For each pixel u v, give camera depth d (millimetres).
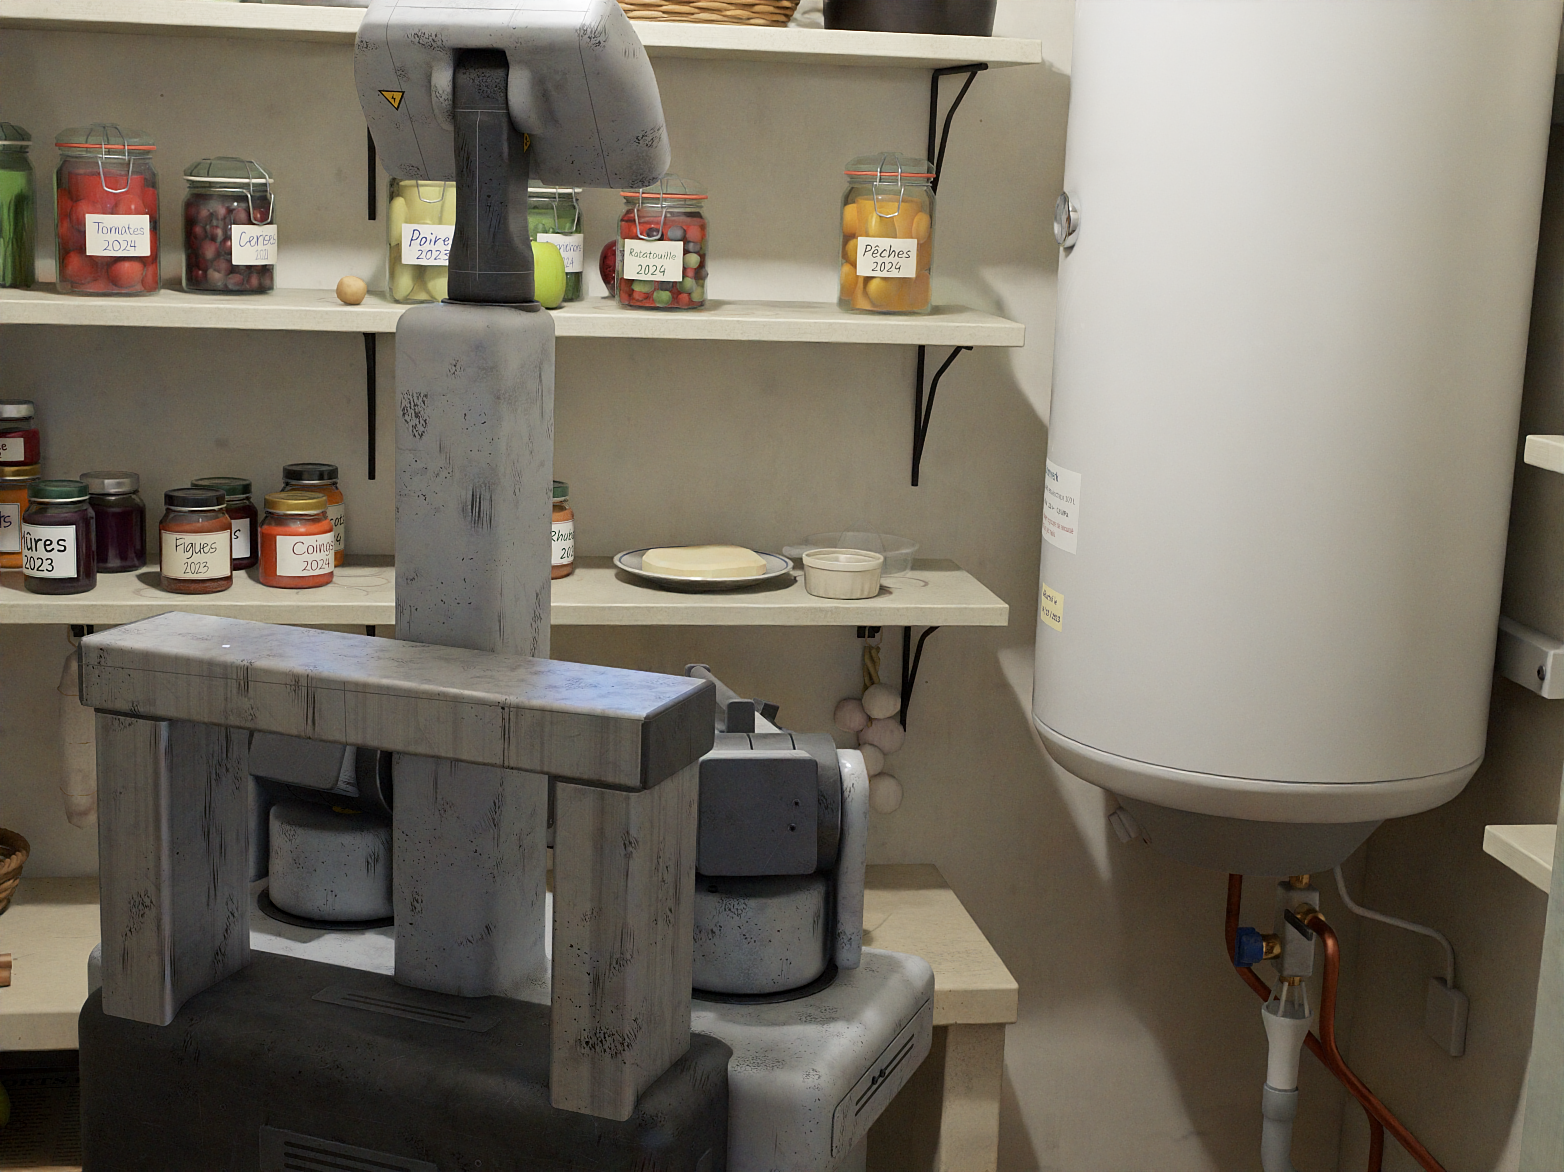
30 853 2508
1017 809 2684
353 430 2467
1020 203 2532
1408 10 2030
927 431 2570
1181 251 2126
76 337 2401
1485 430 2168
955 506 2594
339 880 1700
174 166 2380
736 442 2538
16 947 2292
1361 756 2177
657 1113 1394
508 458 1495
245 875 1579
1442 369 2116
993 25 2333
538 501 1544
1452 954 2508
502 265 1499
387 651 1473
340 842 1694
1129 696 2229
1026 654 2645
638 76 1480
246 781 1567
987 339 2279
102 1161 1548
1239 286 2100
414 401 1481
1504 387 2183
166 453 2441
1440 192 2075
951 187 2516
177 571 2234
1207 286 2115
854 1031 1544
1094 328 2225
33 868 2512
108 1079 1533
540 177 1549
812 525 2572
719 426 2531
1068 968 2738
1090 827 2704
